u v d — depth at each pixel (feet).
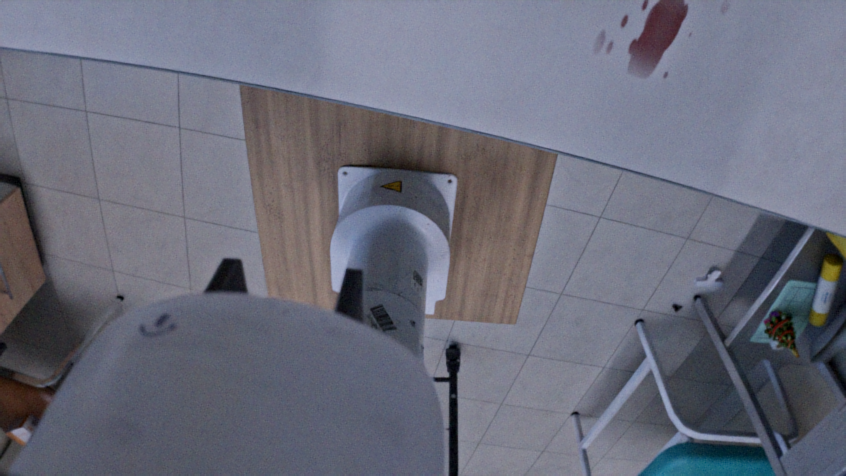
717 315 5.169
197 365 0.224
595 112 0.920
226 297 0.273
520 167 1.716
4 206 4.134
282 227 1.916
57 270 5.263
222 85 3.906
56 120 4.112
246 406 0.211
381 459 0.220
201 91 3.940
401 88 0.914
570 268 4.865
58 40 0.861
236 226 4.754
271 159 1.741
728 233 4.518
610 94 0.896
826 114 0.873
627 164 0.980
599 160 0.980
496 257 1.953
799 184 0.975
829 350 4.249
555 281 4.972
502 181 1.752
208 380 0.218
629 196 4.347
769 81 0.849
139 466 0.178
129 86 3.916
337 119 1.642
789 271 3.788
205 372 0.221
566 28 0.830
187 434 0.194
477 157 1.702
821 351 4.291
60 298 5.547
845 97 0.846
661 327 5.304
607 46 0.843
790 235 4.486
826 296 3.707
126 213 4.721
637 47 0.836
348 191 1.784
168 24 0.848
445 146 1.683
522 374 5.850
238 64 0.895
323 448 0.208
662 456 4.170
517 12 0.820
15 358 6.448
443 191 1.769
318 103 1.610
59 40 0.861
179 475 0.178
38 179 4.512
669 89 0.880
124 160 4.355
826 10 0.752
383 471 0.216
